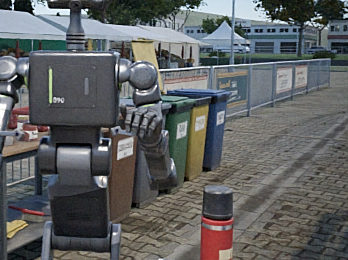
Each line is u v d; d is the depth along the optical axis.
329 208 4.561
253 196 4.937
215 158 5.988
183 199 4.797
